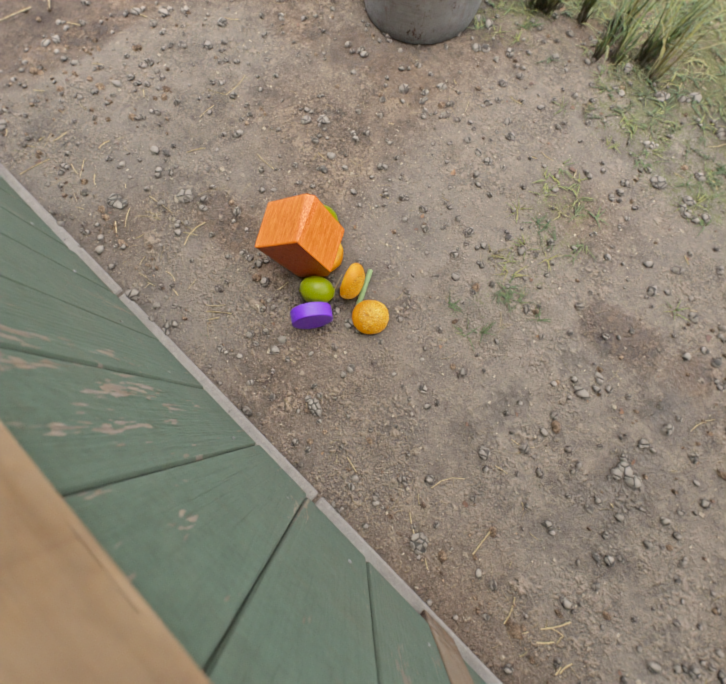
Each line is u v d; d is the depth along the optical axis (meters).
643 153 0.776
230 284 0.711
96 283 0.620
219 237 0.736
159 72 0.833
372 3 0.820
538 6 0.863
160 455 0.311
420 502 0.618
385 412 0.652
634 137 0.788
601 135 0.789
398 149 0.783
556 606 0.581
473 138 0.788
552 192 0.758
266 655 0.217
